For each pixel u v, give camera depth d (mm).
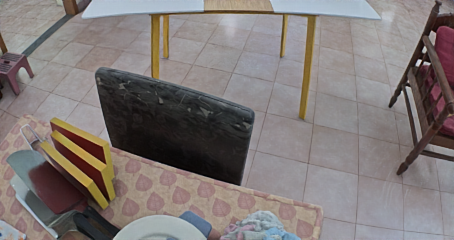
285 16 1906
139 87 620
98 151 584
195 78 2023
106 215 572
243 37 2403
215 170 681
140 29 2477
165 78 2017
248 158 1572
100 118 1743
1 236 478
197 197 616
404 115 1818
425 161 1537
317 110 1835
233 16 2656
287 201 611
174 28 2487
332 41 2424
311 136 1684
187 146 665
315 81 2035
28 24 2651
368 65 2205
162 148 708
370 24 2715
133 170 657
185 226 484
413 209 1313
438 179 1435
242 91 1941
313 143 1648
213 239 549
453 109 1013
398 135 1690
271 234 449
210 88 1954
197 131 623
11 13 2913
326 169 1522
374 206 1350
